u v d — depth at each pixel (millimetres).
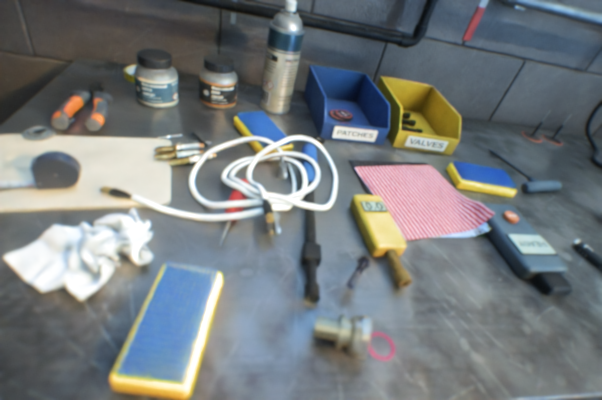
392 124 720
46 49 750
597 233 620
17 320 301
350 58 844
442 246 500
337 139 675
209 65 628
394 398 319
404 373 340
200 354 305
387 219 480
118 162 484
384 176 605
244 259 405
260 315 355
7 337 289
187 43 776
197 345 302
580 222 637
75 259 344
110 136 533
